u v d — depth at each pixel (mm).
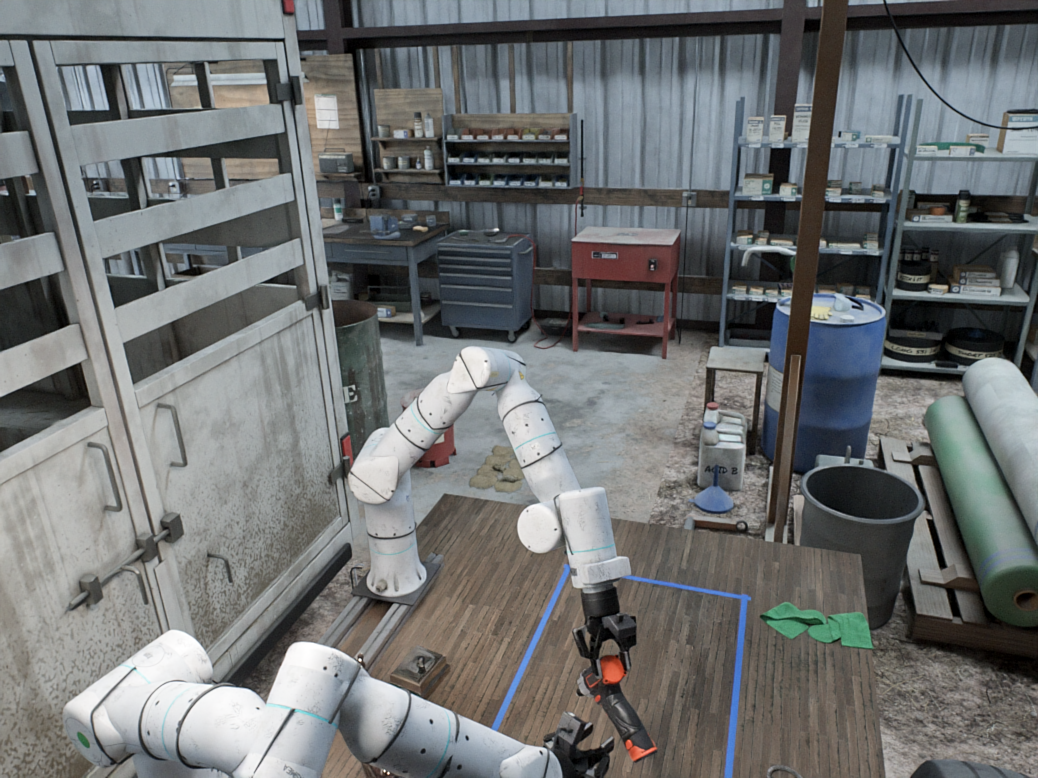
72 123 2945
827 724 1688
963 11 5166
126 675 1222
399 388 5742
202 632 2401
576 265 6046
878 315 4216
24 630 1804
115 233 1947
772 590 2110
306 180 2681
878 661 3064
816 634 1943
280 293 2957
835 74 3046
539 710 1748
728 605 2058
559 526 1597
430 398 1800
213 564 2421
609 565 1541
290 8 2489
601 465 4581
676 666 1860
